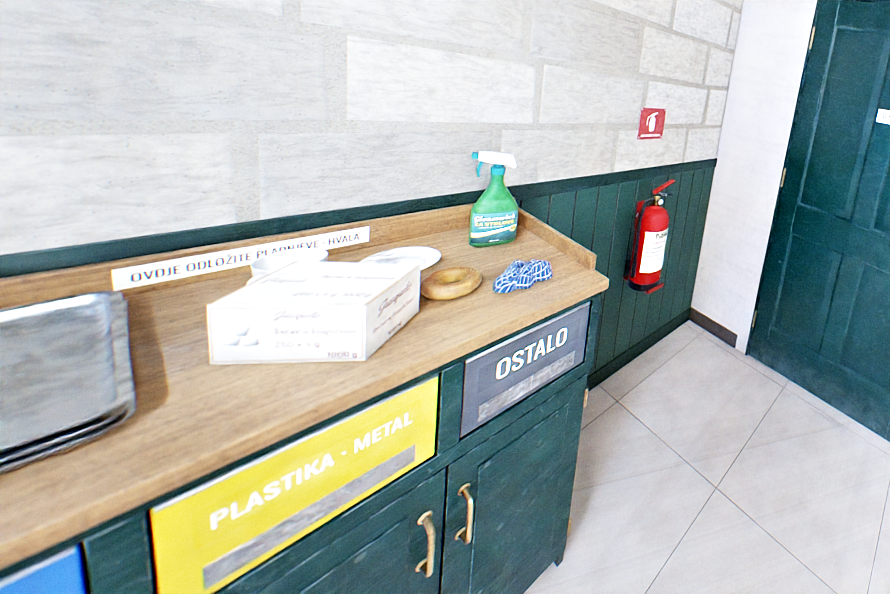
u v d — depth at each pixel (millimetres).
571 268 960
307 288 592
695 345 2091
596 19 1279
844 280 1787
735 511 1324
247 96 698
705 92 1903
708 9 1768
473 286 793
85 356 498
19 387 450
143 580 432
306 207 797
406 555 682
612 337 1736
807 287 1890
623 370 1828
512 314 761
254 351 554
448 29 933
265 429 479
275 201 758
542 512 955
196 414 480
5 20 512
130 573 423
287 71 732
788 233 1927
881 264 1694
